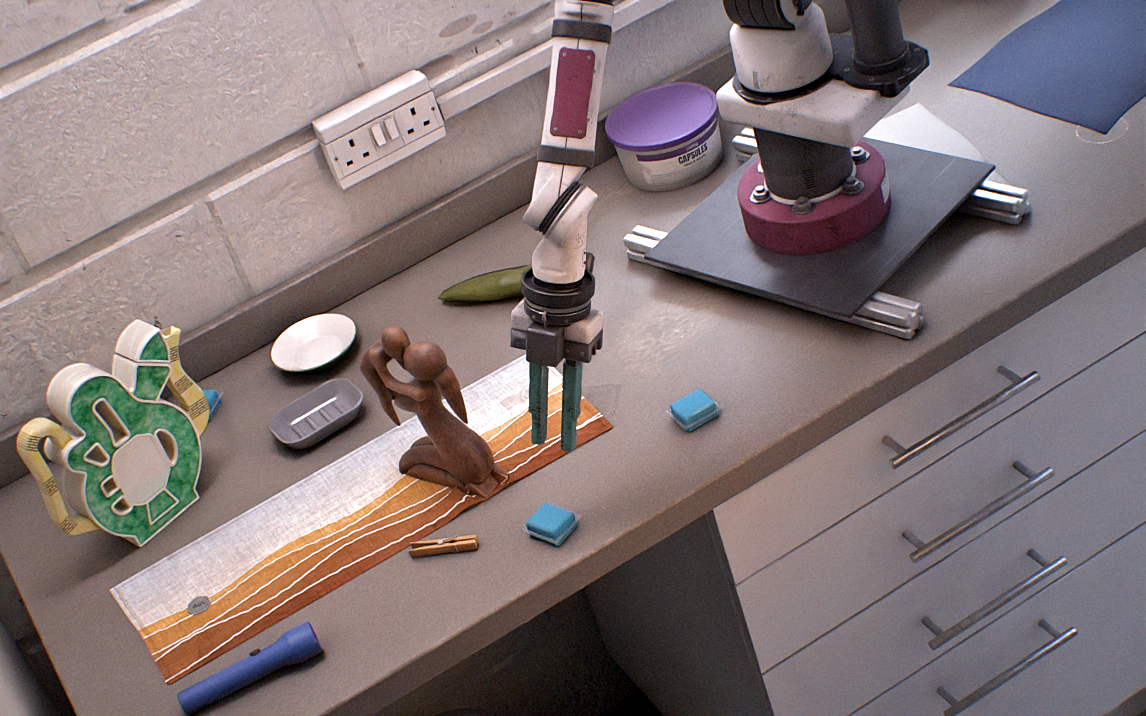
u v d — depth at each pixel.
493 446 2.040
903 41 1.979
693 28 2.436
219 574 1.996
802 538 2.061
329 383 2.177
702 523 2.027
